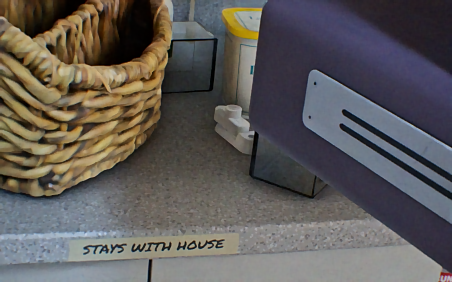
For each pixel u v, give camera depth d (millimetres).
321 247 890
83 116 841
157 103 1011
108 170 931
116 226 827
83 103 839
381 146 421
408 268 984
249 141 1004
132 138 937
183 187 915
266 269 930
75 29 895
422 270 991
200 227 844
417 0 517
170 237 835
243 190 923
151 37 1095
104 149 899
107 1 991
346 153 445
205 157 987
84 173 883
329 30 452
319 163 468
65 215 835
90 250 818
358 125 434
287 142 491
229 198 904
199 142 1022
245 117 1100
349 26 449
